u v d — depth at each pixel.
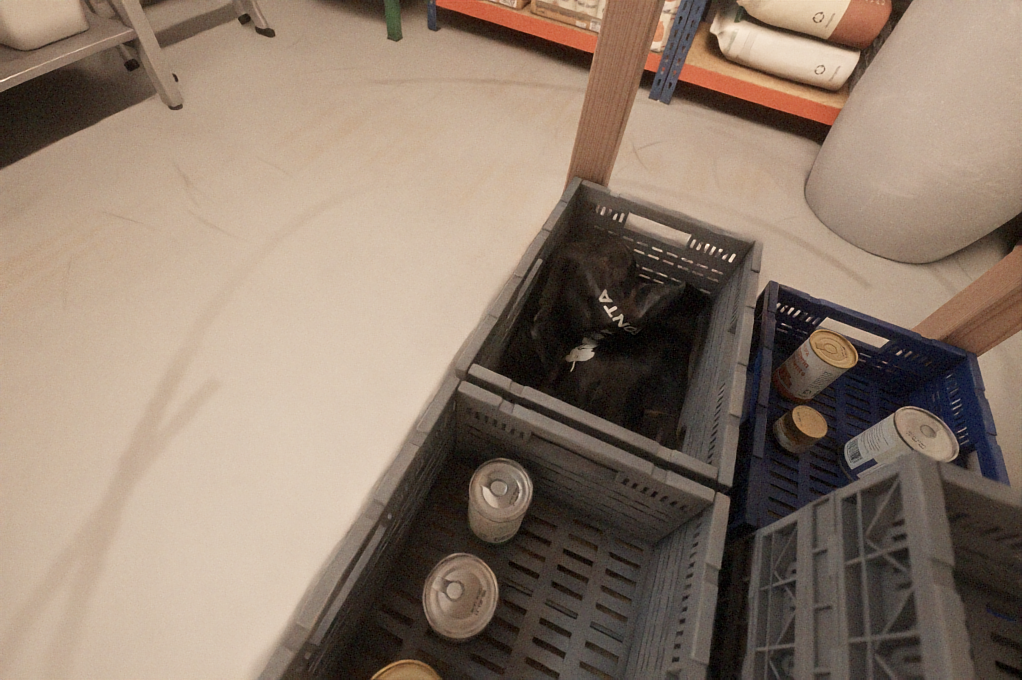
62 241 0.960
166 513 0.680
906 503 0.284
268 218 1.070
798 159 1.518
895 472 0.304
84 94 1.275
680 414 0.679
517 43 1.807
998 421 0.961
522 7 1.639
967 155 0.990
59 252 0.942
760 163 1.475
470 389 0.476
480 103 1.496
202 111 1.292
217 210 1.066
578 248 0.697
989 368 1.049
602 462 0.463
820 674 0.302
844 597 0.304
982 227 1.111
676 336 0.763
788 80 1.542
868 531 0.309
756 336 0.688
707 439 0.531
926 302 1.161
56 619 0.592
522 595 0.516
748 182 1.399
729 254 0.701
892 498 0.303
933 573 0.252
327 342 0.888
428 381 0.862
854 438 0.653
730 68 1.547
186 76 1.389
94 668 0.569
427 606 0.449
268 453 0.749
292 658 0.330
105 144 1.159
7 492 0.672
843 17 1.354
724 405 0.521
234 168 1.162
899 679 0.249
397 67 1.577
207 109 1.300
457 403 0.499
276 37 1.604
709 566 0.402
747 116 1.661
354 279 0.989
